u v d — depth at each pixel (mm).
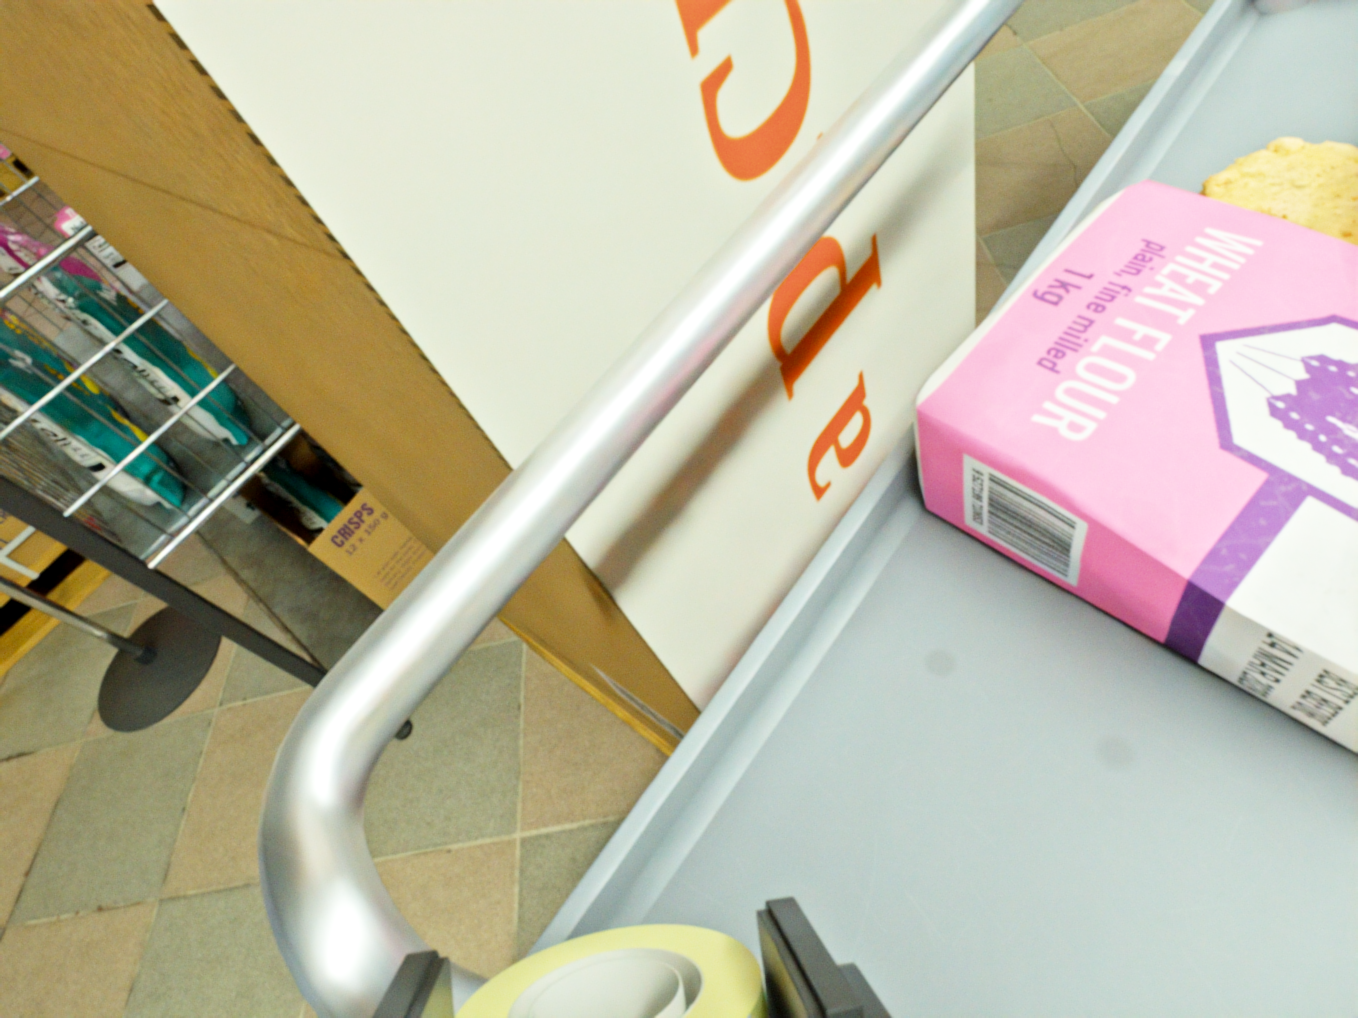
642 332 220
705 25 300
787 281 408
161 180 323
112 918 1283
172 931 1231
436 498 560
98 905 1307
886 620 237
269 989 1122
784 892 202
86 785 1478
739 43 317
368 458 652
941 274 549
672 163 314
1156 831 183
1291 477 175
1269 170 277
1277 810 178
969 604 231
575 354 314
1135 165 309
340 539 1129
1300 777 180
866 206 439
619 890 206
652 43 284
